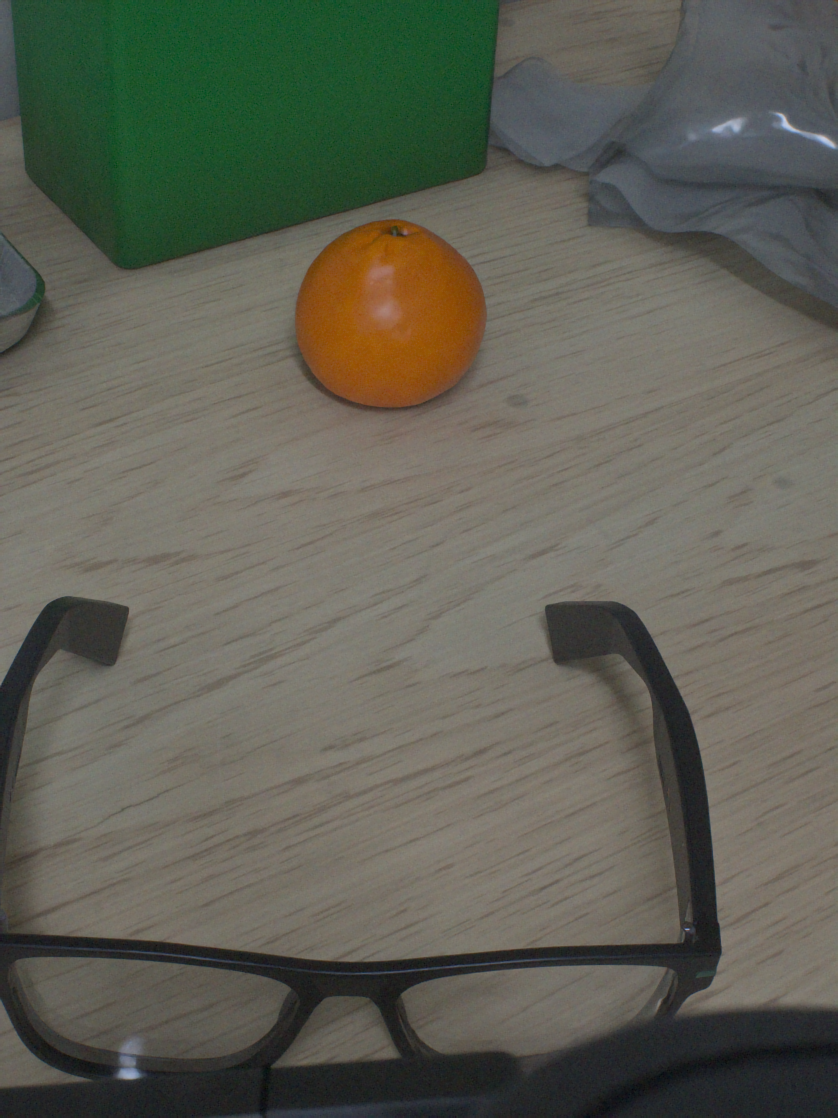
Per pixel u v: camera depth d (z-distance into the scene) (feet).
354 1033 1.370
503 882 1.485
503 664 1.673
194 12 1.981
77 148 2.108
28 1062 1.338
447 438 1.921
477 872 1.491
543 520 1.829
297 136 2.144
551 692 1.649
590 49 2.620
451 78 2.219
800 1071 0.276
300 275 2.140
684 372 2.033
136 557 1.757
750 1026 0.284
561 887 1.484
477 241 2.216
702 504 1.861
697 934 1.278
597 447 1.923
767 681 1.674
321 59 2.103
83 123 2.071
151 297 2.090
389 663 1.666
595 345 2.064
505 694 1.644
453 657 1.676
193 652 1.664
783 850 1.525
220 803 1.532
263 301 2.096
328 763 1.571
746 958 1.440
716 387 2.015
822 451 1.938
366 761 1.575
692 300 2.143
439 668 1.665
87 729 1.587
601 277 2.170
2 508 1.801
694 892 1.303
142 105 2.009
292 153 2.154
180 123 2.048
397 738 1.597
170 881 1.468
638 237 2.242
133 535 1.780
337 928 1.442
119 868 1.475
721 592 1.762
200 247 2.157
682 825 1.361
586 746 1.602
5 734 1.385
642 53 2.619
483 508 1.838
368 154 2.215
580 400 1.984
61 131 2.131
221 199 2.135
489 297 2.126
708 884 1.310
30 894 1.451
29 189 2.254
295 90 2.107
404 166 2.256
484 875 1.489
